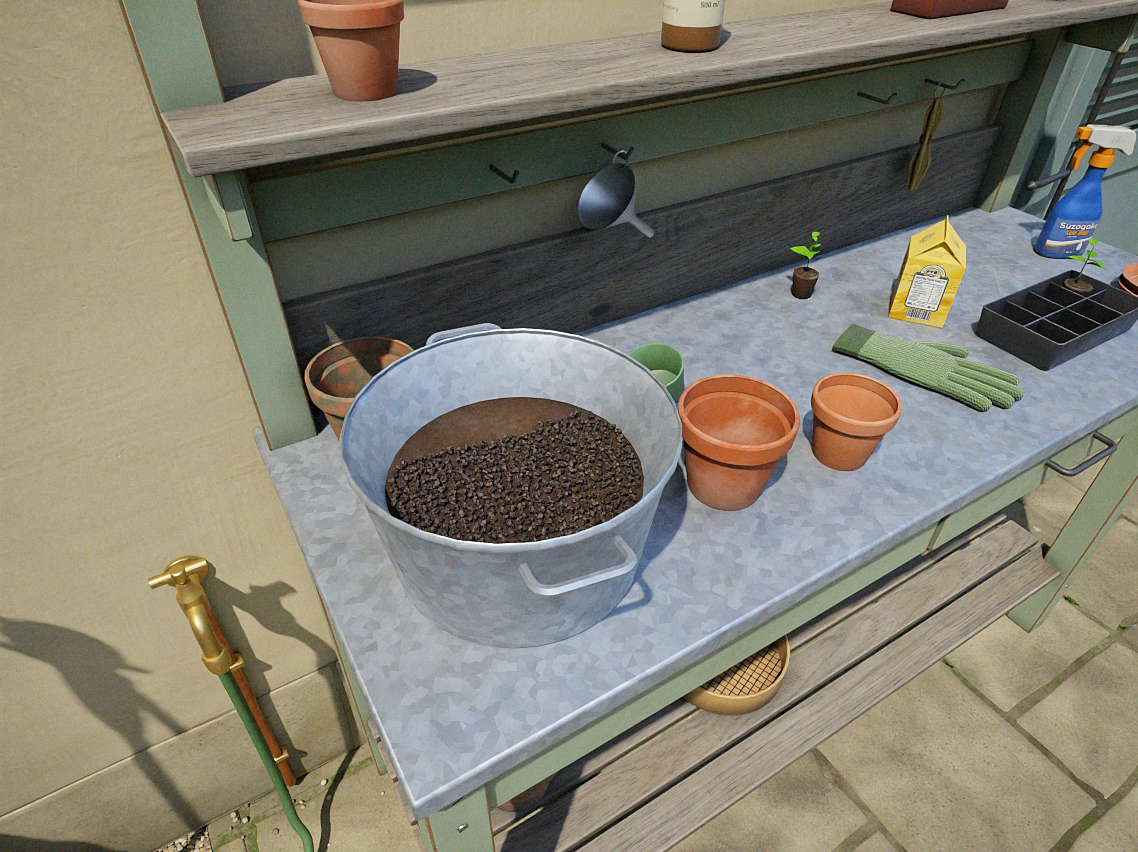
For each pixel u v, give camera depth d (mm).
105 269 764
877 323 1141
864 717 1553
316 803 1404
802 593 756
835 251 1332
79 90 671
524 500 687
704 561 768
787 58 830
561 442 752
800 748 1282
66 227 725
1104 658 1670
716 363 1051
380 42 641
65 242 732
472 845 721
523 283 1002
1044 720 1553
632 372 745
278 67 745
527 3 841
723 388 840
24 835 1140
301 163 808
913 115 1310
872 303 1188
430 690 651
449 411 789
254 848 1345
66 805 1152
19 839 1139
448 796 593
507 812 1194
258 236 744
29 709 1020
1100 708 1575
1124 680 1628
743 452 738
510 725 627
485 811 693
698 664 793
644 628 704
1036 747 1511
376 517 608
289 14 724
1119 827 1387
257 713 1239
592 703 644
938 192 1403
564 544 559
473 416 783
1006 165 1414
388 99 677
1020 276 1266
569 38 891
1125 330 1120
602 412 782
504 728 624
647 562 767
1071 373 1042
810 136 1202
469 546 553
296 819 1282
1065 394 1003
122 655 1052
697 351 1074
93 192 721
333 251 883
